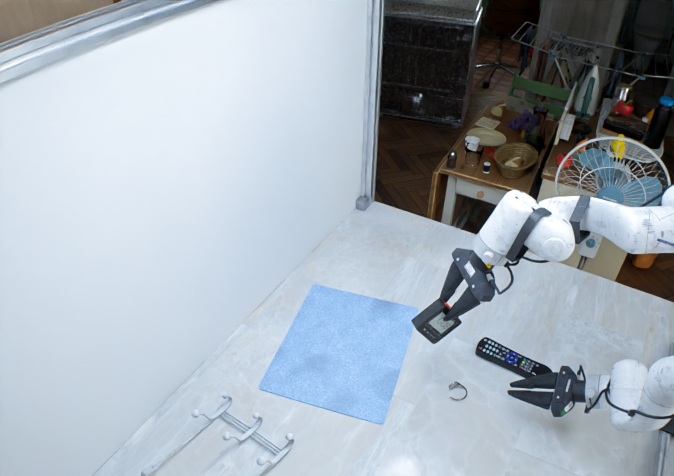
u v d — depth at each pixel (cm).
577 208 89.8
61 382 90.7
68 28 65.6
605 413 117.9
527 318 144.1
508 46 591.1
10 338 77.7
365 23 147.8
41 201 75.8
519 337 138.5
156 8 78.7
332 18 131.4
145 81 86.2
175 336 118.4
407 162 366.9
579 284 154.8
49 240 79.4
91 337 94.5
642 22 543.9
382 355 134.2
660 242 80.6
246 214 128.1
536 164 221.2
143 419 117.0
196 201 109.7
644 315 143.5
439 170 218.3
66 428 95.0
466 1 373.1
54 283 82.9
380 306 148.3
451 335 139.7
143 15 77.0
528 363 128.6
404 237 174.0
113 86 80.6
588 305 147.5
